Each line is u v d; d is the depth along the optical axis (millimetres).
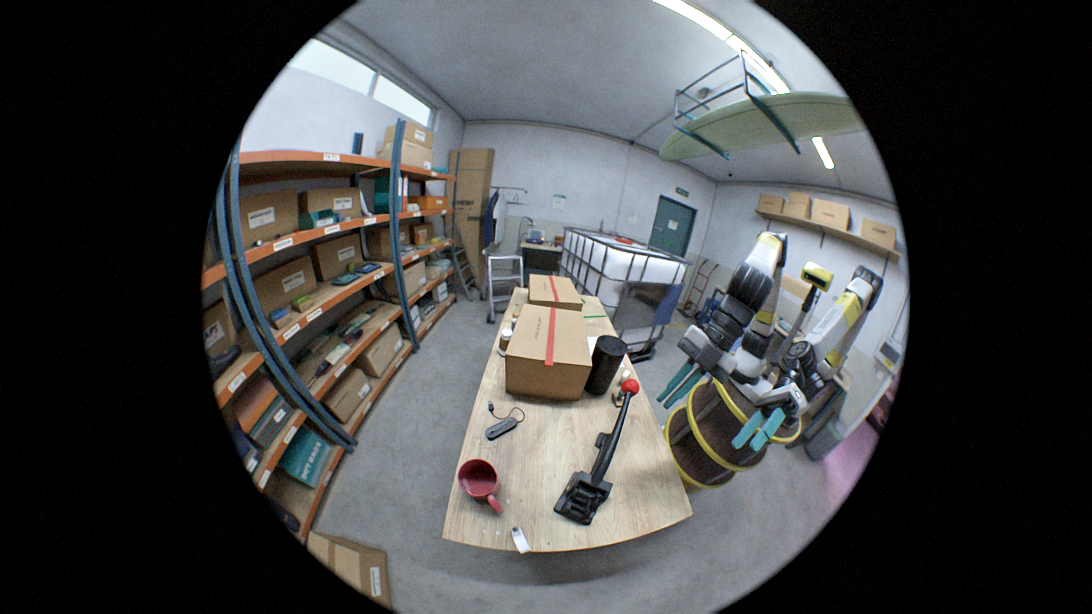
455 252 2327
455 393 1254
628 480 325
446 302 2198
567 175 2699
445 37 438
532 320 651
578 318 710
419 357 1469
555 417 498
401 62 529
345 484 323
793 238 1251
